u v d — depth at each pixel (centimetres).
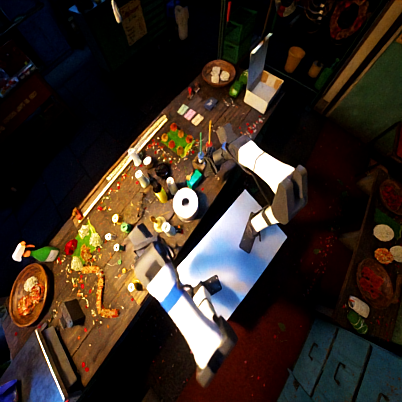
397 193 116.3
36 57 272.1
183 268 70.9
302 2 253.5
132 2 194.4
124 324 66.4
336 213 142.2
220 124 98.8
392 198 112.2
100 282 70.9
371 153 160.3
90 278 74.2
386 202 114.5
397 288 93.0
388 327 87.8
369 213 113.7
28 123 204.1
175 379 111.7
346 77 141.4
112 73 229.1
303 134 175.6
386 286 93.4
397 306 90.9
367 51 118.0
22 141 192.1
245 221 75.4
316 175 157.3
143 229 37.9
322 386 77.2
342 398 65.6
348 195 146.9
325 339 92.4
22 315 68.0
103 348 63.6
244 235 72.3
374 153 159.9
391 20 96.8
